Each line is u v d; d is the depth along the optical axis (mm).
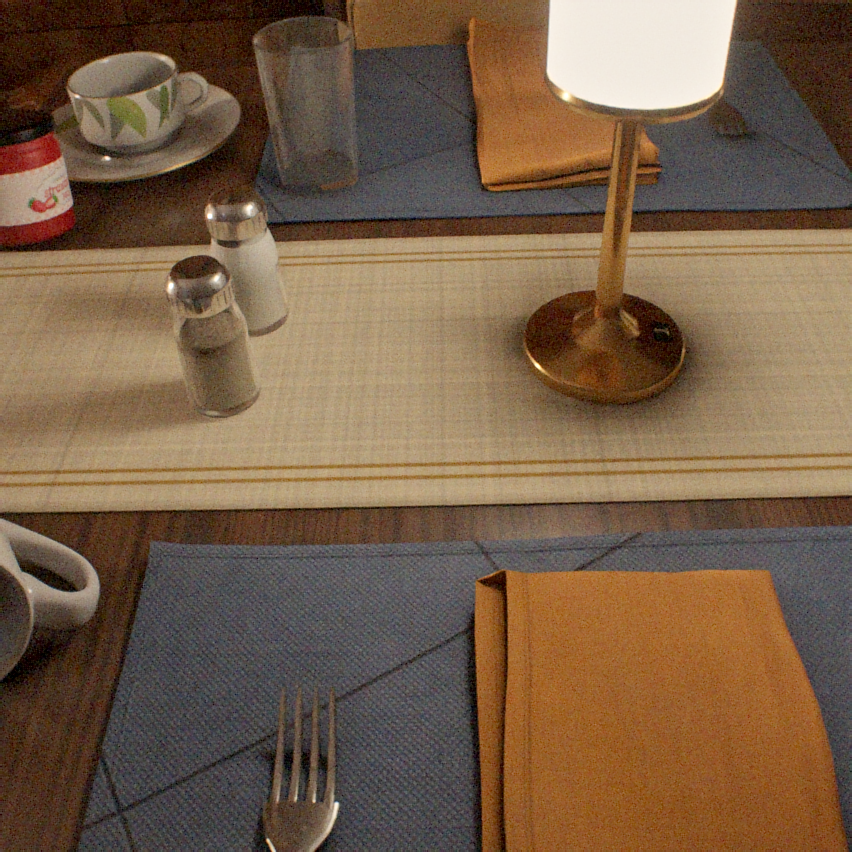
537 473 477
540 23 929
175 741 376
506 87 762
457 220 652
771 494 461
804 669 370
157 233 655
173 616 419
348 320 574
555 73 415
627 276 596
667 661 379
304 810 350
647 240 624
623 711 366
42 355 561
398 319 573
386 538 452
